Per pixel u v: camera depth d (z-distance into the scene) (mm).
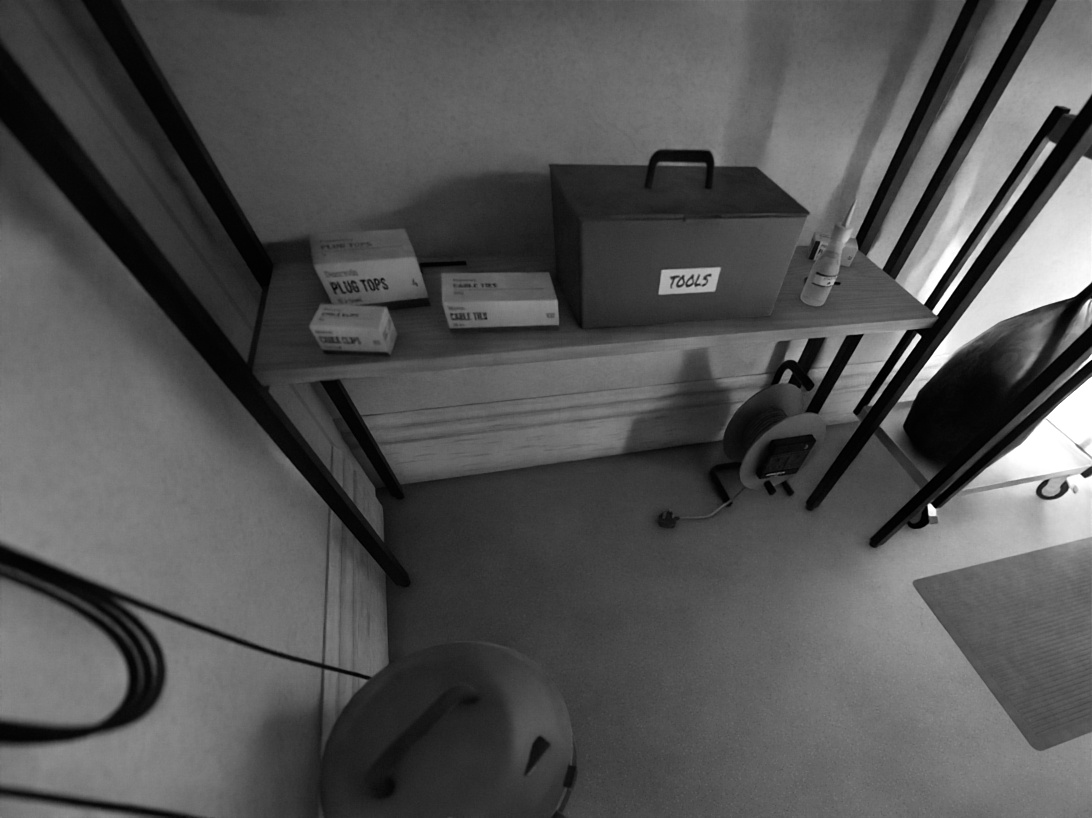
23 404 315
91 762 304
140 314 446
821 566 1067
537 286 577
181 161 548
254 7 470
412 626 893
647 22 557
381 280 556
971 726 886
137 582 372
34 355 331
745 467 1027
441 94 560
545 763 483
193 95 508
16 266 333
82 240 397
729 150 696
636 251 536
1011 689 933
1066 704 925
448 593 940
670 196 540
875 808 789
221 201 542
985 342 945
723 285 606
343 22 494
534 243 732
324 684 621
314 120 550
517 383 950
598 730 817
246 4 467
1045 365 871
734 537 1091
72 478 337
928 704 903
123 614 308
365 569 843
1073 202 948
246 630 493
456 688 432
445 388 913
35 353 332
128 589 362
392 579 897
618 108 618
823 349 1110
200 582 442
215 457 509
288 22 484
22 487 301
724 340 640
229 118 530
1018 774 843
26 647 282
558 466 1166
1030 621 1032
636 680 875
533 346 574
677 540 1070
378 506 1012
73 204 342
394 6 494
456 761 442
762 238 565
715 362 1051
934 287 1040
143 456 408
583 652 896
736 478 1202
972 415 986
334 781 440
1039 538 1183
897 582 1062
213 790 399
